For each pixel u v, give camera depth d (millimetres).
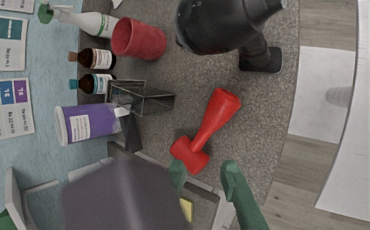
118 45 307
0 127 274
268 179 227
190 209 343
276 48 193
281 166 953
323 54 706
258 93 226
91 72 470
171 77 328
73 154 475
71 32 398
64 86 419
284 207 942
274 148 218
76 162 487
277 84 206
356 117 170
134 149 393
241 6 61
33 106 349
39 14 254
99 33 393
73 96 450
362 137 164
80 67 435
